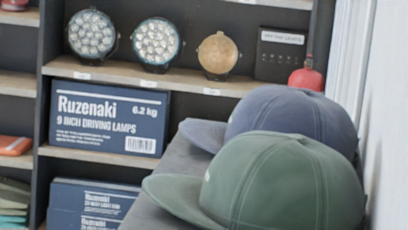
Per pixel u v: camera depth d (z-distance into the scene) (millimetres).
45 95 4413
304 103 1257
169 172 1207
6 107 4739
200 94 4590
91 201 4459
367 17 1440
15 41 4648
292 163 1004
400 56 949
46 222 4657
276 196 996
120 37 4572
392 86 995
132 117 4366
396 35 1024
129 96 4343
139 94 4335
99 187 4468
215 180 1036
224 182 1023
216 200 1028
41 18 4246
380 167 1019
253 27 4474
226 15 4477
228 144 1060
